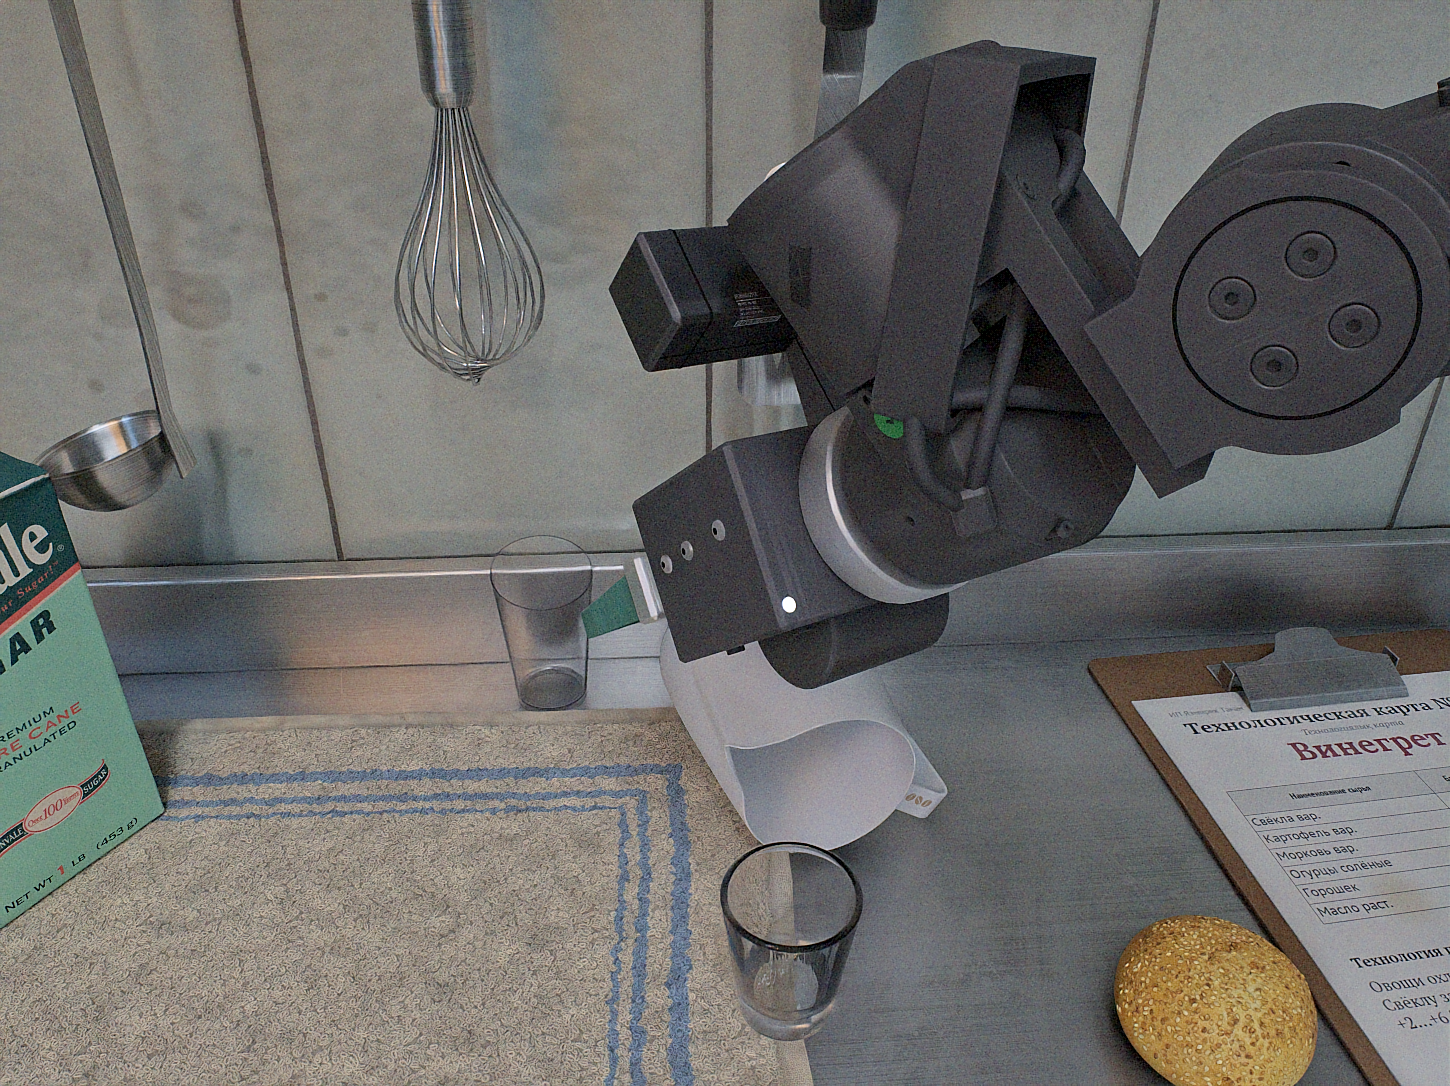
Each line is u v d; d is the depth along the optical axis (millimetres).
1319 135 207
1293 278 206
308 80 484
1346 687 589
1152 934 427
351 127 496
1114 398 245
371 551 607
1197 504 631
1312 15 501
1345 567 627
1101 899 477
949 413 253
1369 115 226
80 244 512
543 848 494
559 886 475
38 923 453
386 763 540
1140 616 634
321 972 436
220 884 473
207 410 559
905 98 238
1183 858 497
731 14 484
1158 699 588
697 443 589
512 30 481
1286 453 221
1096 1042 417
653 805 518
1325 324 207
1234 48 506
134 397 552
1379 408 209
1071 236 267
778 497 316
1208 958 407
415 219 445
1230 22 500
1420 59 514
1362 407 210
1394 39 509
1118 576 618
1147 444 246
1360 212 196
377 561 593
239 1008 421
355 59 482
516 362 558
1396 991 431
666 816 512
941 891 480
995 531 269
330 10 471
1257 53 508
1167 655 624
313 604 589
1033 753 557
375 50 481
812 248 258
